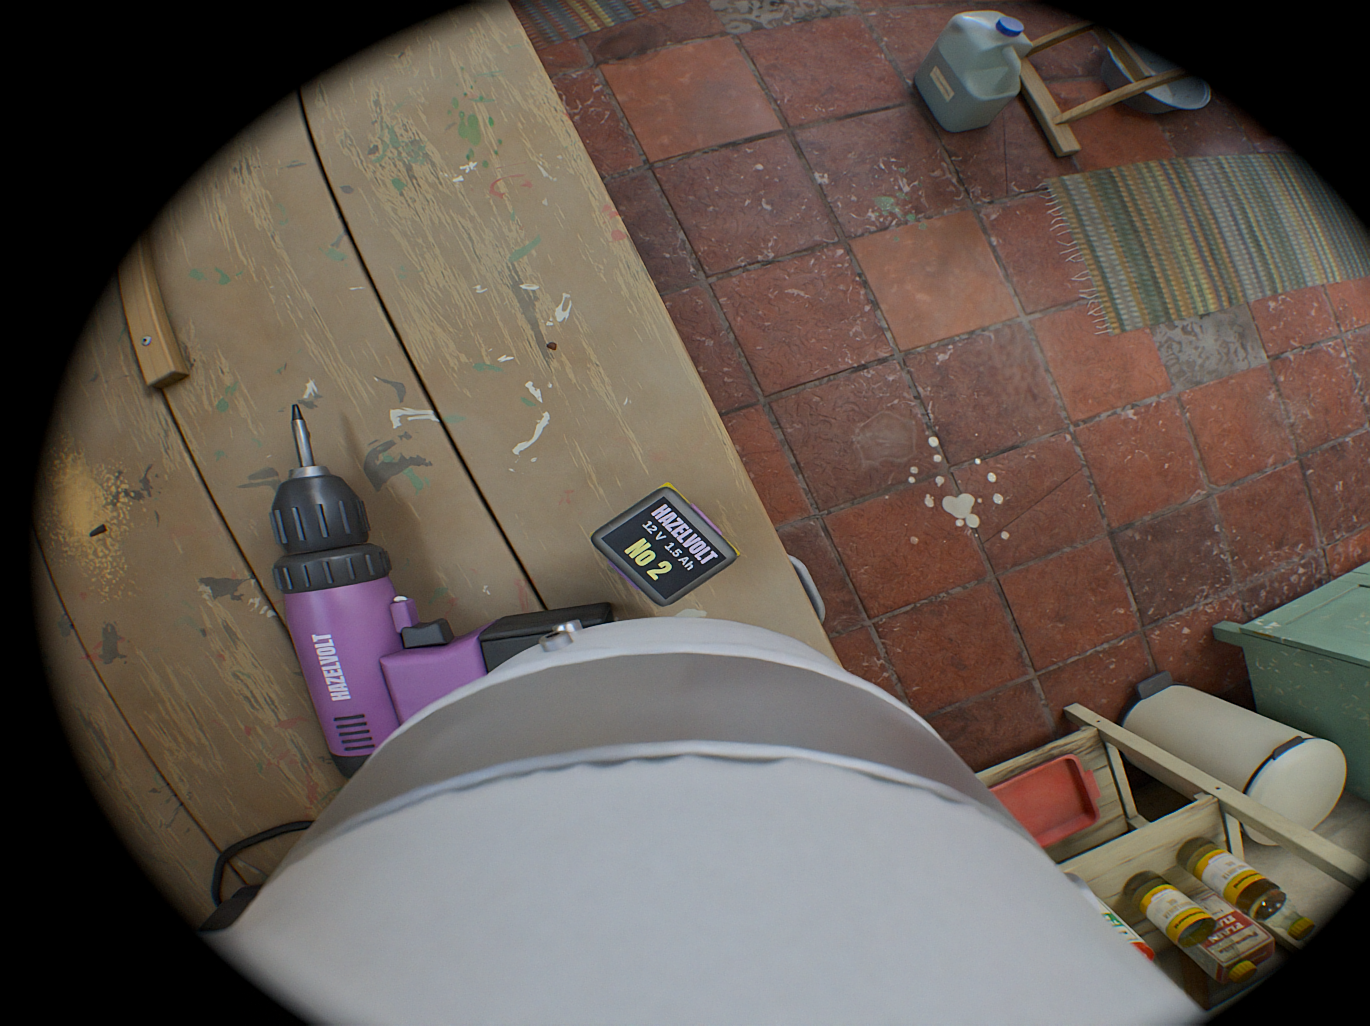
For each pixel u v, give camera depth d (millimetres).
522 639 308
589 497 351
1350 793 1135
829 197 1176
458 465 340
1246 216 1278
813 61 1128
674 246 1156
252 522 330
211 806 348
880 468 1265
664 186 1136
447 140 312
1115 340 1286
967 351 1252
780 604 373
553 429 343
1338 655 1059
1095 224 1240
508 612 355
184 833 348
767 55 1116
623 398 345
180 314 307
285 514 287
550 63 1070
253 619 337
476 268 325
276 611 342
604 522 354
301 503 287
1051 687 1385
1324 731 1159
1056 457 1307
